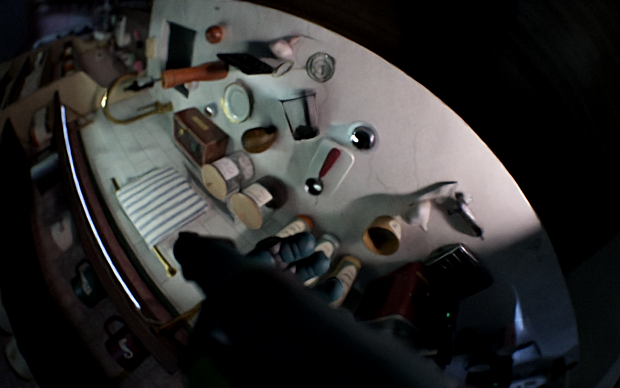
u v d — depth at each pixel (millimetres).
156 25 596
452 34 667
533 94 518
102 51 1070
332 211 570
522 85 546
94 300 268
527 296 286
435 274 440
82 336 263
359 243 570
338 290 105
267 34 401
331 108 423
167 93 783
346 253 622
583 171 392
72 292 315
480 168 293
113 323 340
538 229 237
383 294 475
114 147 640
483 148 274
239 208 570
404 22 782
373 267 584
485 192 303
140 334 229
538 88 478
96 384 191
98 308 339
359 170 461
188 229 596
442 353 256
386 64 311
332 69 374
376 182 450
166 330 351
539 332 258
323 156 489
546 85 430
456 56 724
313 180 539
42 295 219
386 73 320
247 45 445
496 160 265
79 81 522
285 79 446
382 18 834
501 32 459
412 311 368
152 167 670
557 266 208
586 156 350
